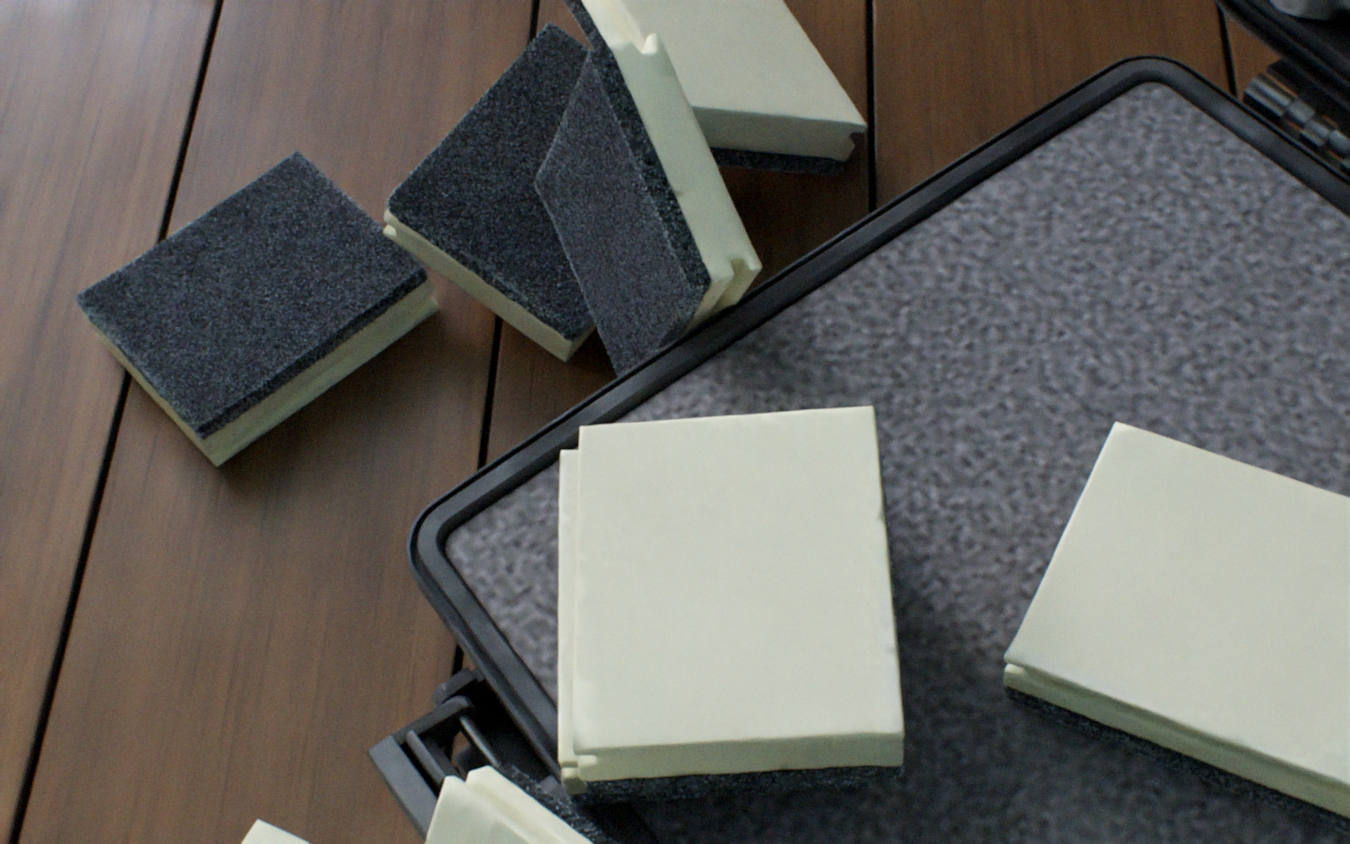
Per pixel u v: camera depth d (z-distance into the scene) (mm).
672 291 691
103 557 771
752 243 825
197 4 944
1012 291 704
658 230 685
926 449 670
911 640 630
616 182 708
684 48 806
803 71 834
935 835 592
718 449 610
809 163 828
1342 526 603
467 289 800
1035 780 599
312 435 793
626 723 560
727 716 558
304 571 757
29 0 958
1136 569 602
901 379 688
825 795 603
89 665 744
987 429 672
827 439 608
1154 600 595
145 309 804
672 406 691
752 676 564
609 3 826
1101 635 590
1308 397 666
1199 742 578
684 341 708
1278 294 691
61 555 773
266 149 886
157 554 769
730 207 685
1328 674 576
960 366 688
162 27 937
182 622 750
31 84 925
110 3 951
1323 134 728
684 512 598
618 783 574
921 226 725
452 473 776
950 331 697
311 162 878
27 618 758
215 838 698
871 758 562
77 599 764
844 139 826
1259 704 573
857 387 688
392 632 738
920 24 886
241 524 773
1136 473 621
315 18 930
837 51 882
